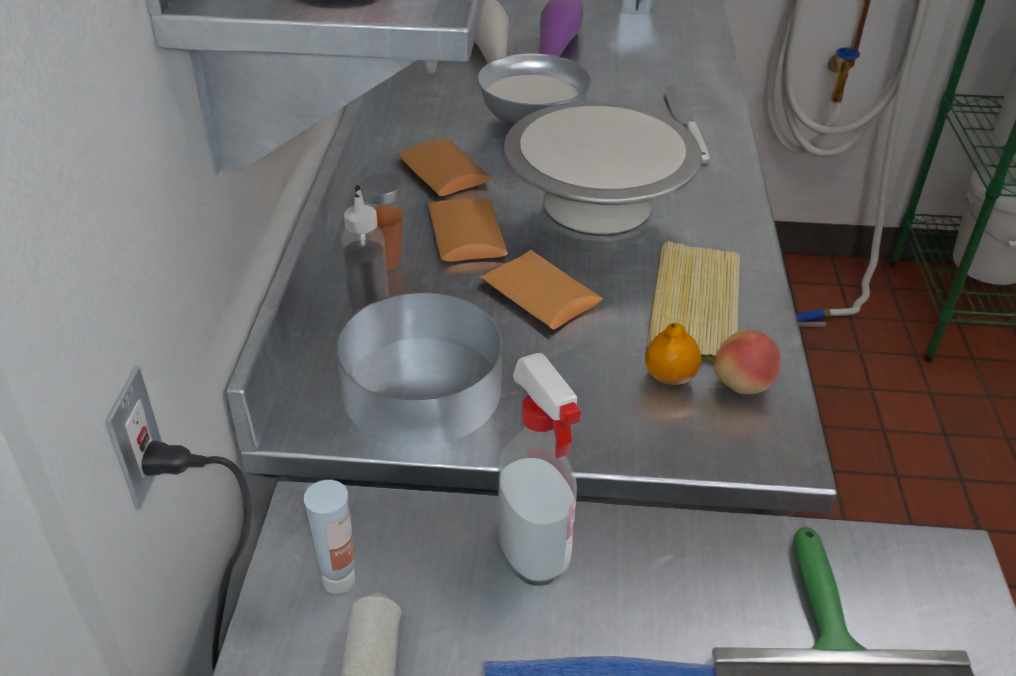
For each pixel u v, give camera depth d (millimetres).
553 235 1525
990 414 2519
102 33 779
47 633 750
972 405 2543
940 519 2257
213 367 1080
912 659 960
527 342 1331
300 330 1338
